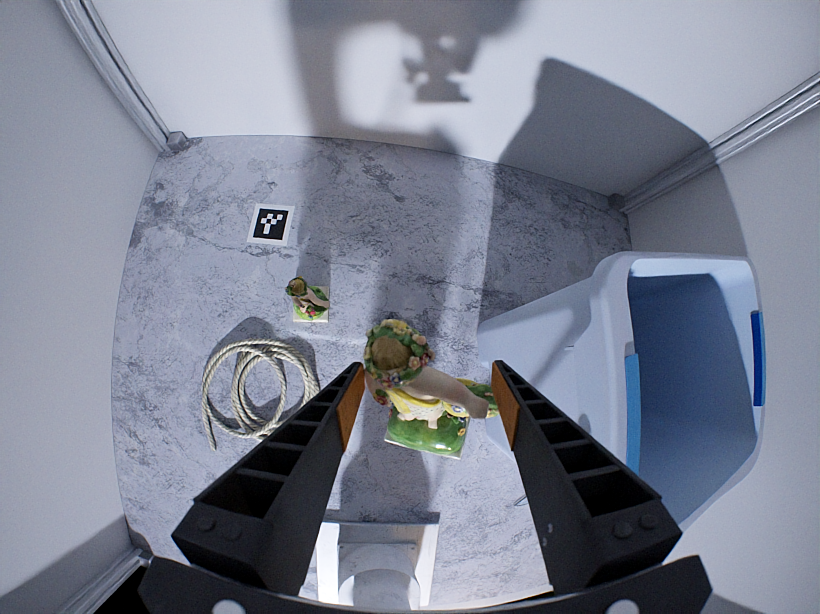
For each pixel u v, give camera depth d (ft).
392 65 1.175
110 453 1.196
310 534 0.238
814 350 0.572
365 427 1.548
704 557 0.835
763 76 0.509
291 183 1.660
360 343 1.605
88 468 0.960
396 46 1.061
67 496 0.719
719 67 0.646
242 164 1.627
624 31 0.737
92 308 1.143
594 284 0.644
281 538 0.184
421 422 0.696
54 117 0.567
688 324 1.165
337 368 1.568
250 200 1.608
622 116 1.227
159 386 1.378
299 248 1.619
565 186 1.969
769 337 0.868
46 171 0.638
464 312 1.716
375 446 1.541
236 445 1.418
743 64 0.538
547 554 0.211
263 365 1.507
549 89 1.194
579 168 1.782
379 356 0.400
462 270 1.748
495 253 1.797
